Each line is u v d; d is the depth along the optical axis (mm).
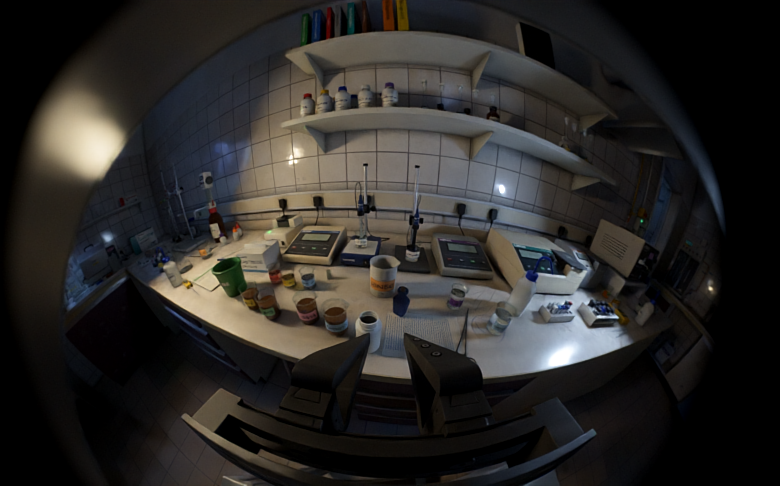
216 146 764
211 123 670
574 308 328
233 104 603
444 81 448
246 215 1018
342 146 714
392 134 646
